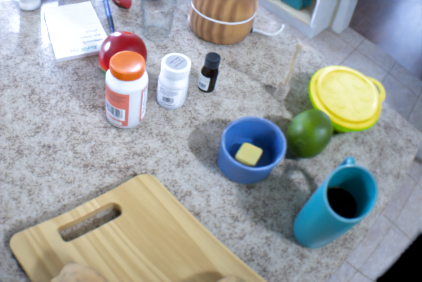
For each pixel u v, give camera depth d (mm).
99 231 333
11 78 567
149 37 671
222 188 398
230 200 381
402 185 1055
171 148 458
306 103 516
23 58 611
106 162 438
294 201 364
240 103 527
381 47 2027
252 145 433
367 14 2395
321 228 267
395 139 413
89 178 415
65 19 701
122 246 317
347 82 489
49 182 406
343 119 421
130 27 697
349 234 292
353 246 270
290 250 300
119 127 487
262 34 680
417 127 1351
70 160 438
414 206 883
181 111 517
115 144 464
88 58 617
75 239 322
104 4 746
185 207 377
